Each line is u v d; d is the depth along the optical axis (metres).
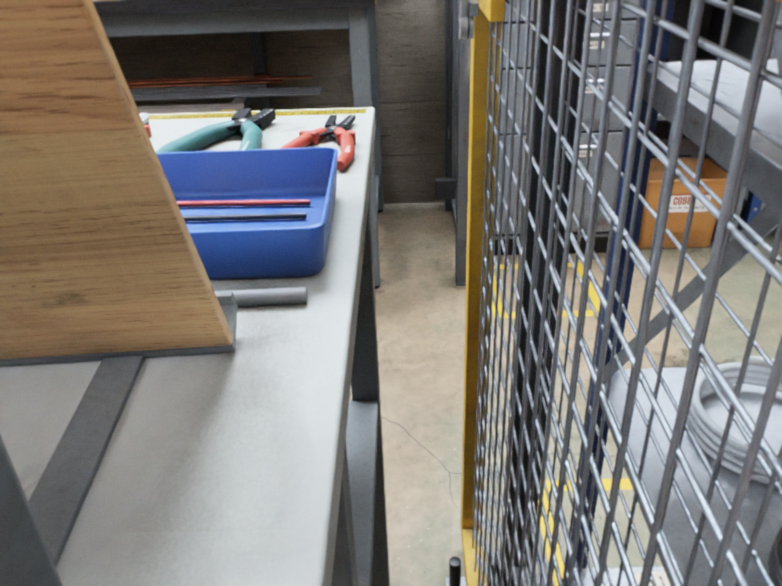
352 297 0.469
